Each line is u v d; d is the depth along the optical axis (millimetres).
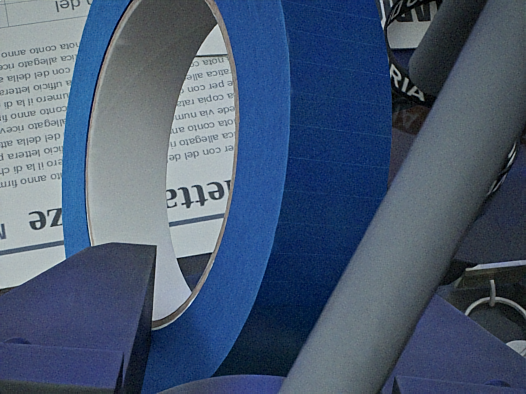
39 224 399
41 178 408
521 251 720
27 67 433
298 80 178
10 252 393
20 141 416
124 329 172
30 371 139
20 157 412
